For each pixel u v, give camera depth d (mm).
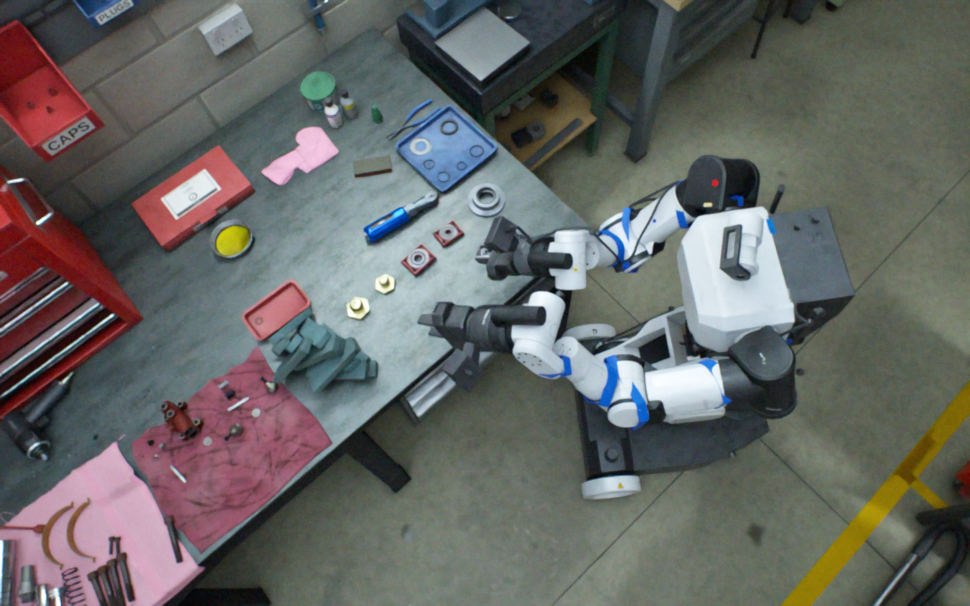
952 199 2849
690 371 1324
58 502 1531
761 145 2966
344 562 2317
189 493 1536
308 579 2297
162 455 1571
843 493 2385
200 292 1737
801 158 2937
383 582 2291
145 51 1661
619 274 2731
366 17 2102
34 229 1363
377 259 1767
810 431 2473
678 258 1520
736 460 2436
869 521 2345
